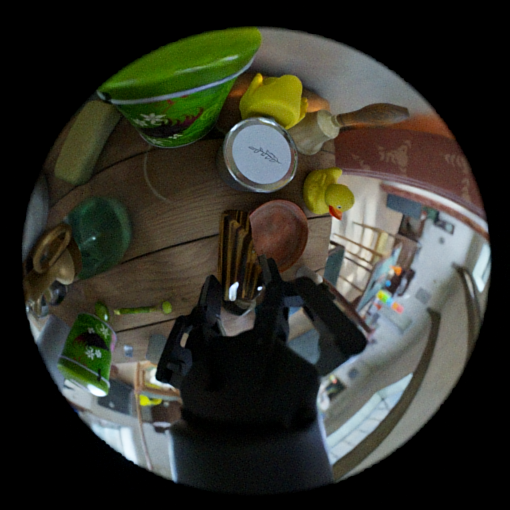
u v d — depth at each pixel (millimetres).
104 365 98
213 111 72
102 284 129
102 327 136
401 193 1202
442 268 1619
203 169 136
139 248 142
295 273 277
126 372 1130
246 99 76
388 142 149
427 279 2152
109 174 85
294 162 126
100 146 55
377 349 4075
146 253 154
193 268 187
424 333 2058
